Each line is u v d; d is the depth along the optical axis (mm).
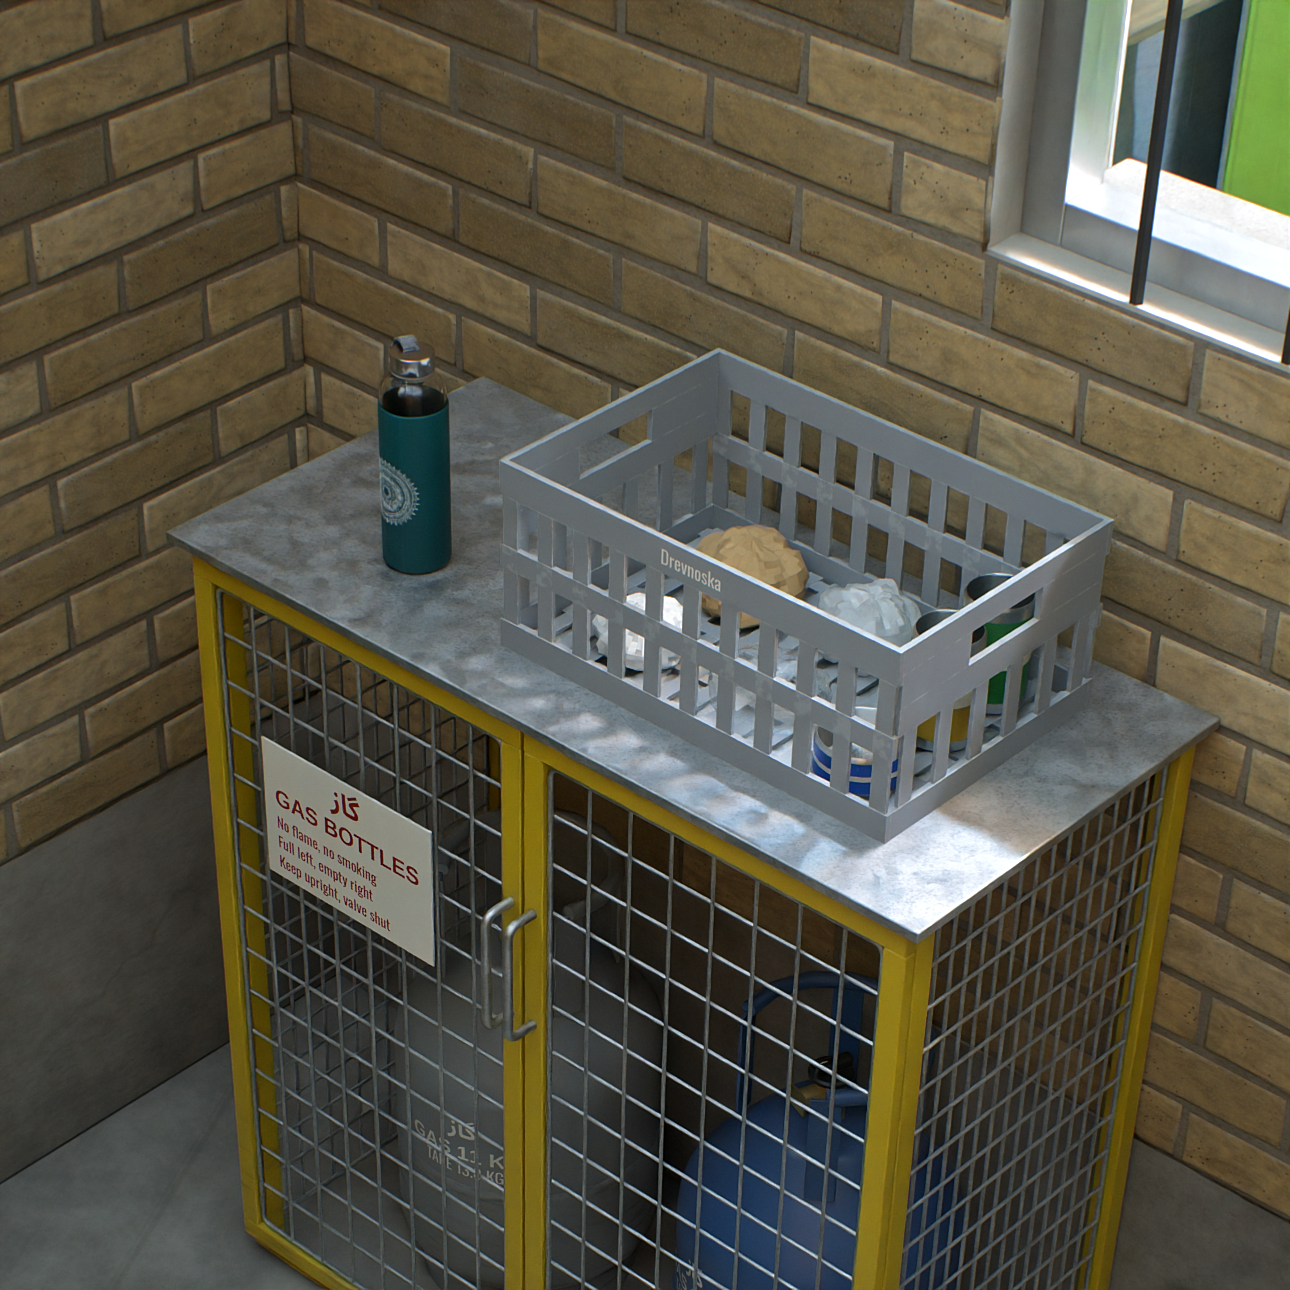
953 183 2888
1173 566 2926
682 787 2861
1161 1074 3248
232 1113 3996
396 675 3058
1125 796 3100
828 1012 3561
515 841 3054
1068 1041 3120
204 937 3974
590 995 3502
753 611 2774
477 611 3080
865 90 2905
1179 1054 3218
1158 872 3073
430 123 3318
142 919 3869
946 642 2723
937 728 2784
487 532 3193
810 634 2738
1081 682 2945
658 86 3076
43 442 3400
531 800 3007
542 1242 3360
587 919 3043
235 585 3170
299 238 3557
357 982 4193
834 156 2966
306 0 3358
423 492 3070
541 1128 3257
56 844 3694
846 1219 3263
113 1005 3901
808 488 3083
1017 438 2979
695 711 2893
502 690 2976
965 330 2960
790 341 3120
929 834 2813
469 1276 3667
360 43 3333
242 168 3437
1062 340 2885
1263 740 2947
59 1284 3756
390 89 3340
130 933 3864
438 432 3039
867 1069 3562
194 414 3555
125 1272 3774
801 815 2832
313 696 3923
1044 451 2964
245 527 3192
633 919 3724
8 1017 3767
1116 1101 3260
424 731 3604
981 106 2826
